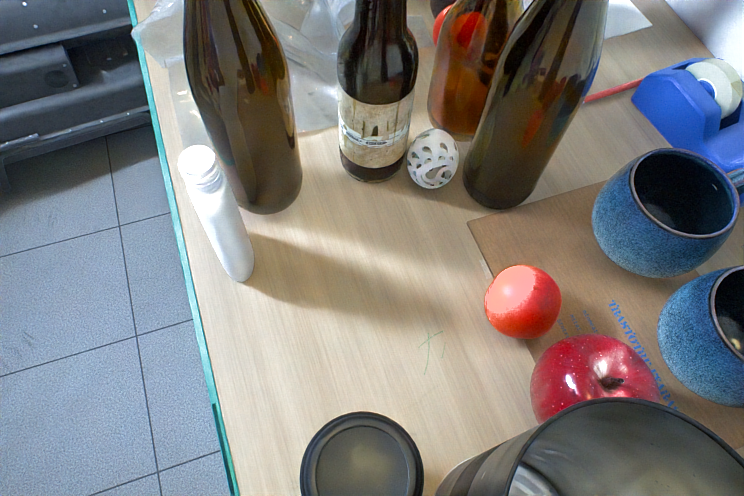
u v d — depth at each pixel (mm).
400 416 388
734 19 551
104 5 1288
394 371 404
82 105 1371
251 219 461
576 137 518
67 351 1323
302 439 378
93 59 1410
